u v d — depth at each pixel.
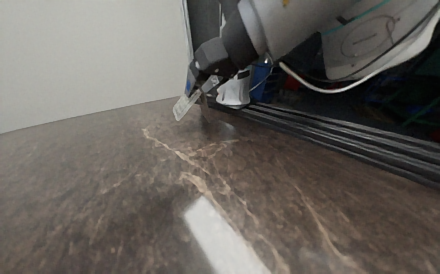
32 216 0.114
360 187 0.145
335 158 0.193
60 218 0.113
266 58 1.438
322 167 0.175
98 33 0.330
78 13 0.288
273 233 0.105
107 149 0.215
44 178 0.156
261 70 1.408
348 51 0.136
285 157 0.195
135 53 0.418
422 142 0.190
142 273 0.083
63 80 0.321
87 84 0.362
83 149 0.216
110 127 0.299
